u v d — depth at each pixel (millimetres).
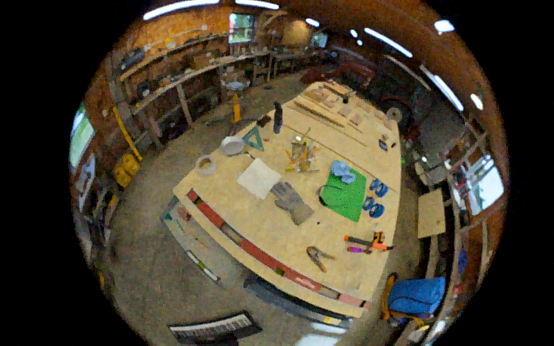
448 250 1062
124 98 717
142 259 826
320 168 872
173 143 1825
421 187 2528
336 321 417
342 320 420
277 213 675
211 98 2237
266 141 903
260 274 507
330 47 6494
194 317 695
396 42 1467
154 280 757
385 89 3388
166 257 1008
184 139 1910
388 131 1395
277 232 626
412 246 1651
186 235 594
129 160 1167
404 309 674
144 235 1013
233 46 2113
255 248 542
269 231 621
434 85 2467
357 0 494
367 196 830
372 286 522
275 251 577
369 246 611
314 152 933
